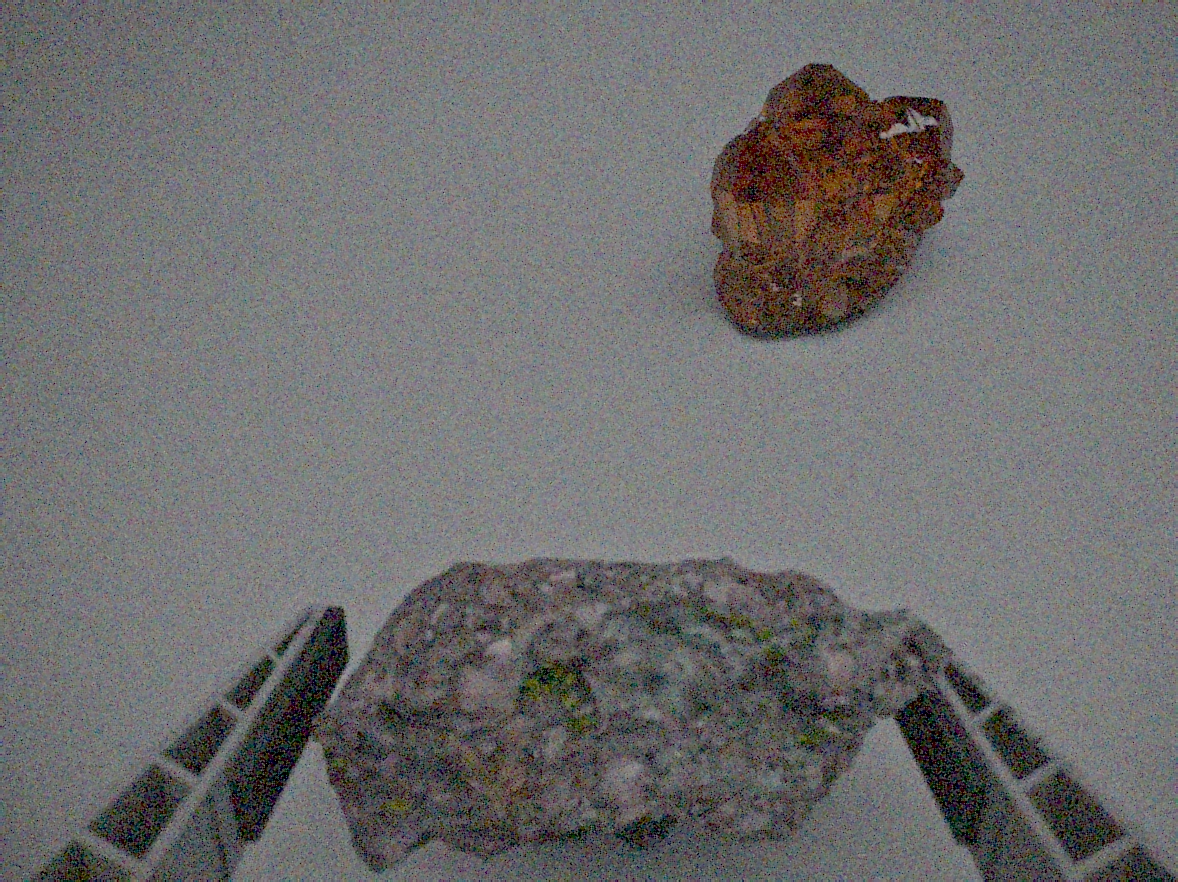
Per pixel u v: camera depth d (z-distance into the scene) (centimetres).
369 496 20.1
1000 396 20.2
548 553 18.9
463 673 7.8
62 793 16.8
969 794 8.2
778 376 21.1
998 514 18.5
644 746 8.6
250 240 25.4
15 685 18.1
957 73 27.1
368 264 24.4
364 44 30.7
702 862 15.2
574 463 20.1
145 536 19.9
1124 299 21.6
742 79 27.8
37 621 18.9
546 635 8.1
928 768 9.2
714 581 9.3
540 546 19.0
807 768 9.1
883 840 15.2
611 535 19.0
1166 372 20.2
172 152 28.1
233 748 8.2
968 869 14.9
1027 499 18.7
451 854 15.6
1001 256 22.7
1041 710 16.2
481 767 8.1
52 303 24.5
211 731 8.8
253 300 24.0
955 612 17.4
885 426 20.0
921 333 21.5
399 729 8.6
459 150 27.0
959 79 27.0
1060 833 8.2
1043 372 20.5
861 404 20.4
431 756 8.5
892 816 15.4
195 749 8.6
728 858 15.2
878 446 19.7
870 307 22.1
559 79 28.6
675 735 8.7
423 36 30.7
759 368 21.3
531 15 30.9
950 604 17.5
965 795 8.2
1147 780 15.4
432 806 9.0
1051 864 7.0
